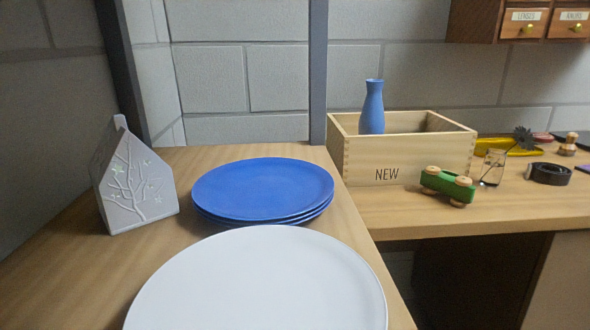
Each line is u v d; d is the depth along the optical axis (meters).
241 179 0.485
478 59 1.064
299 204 0.407
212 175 0.476
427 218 0.632
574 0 0.779
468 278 0.981
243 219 0.353
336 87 1.058
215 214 0.363
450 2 0.987
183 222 0.409
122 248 0.359
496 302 0.858
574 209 0.658
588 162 0.896
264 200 0.423
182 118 1.053
